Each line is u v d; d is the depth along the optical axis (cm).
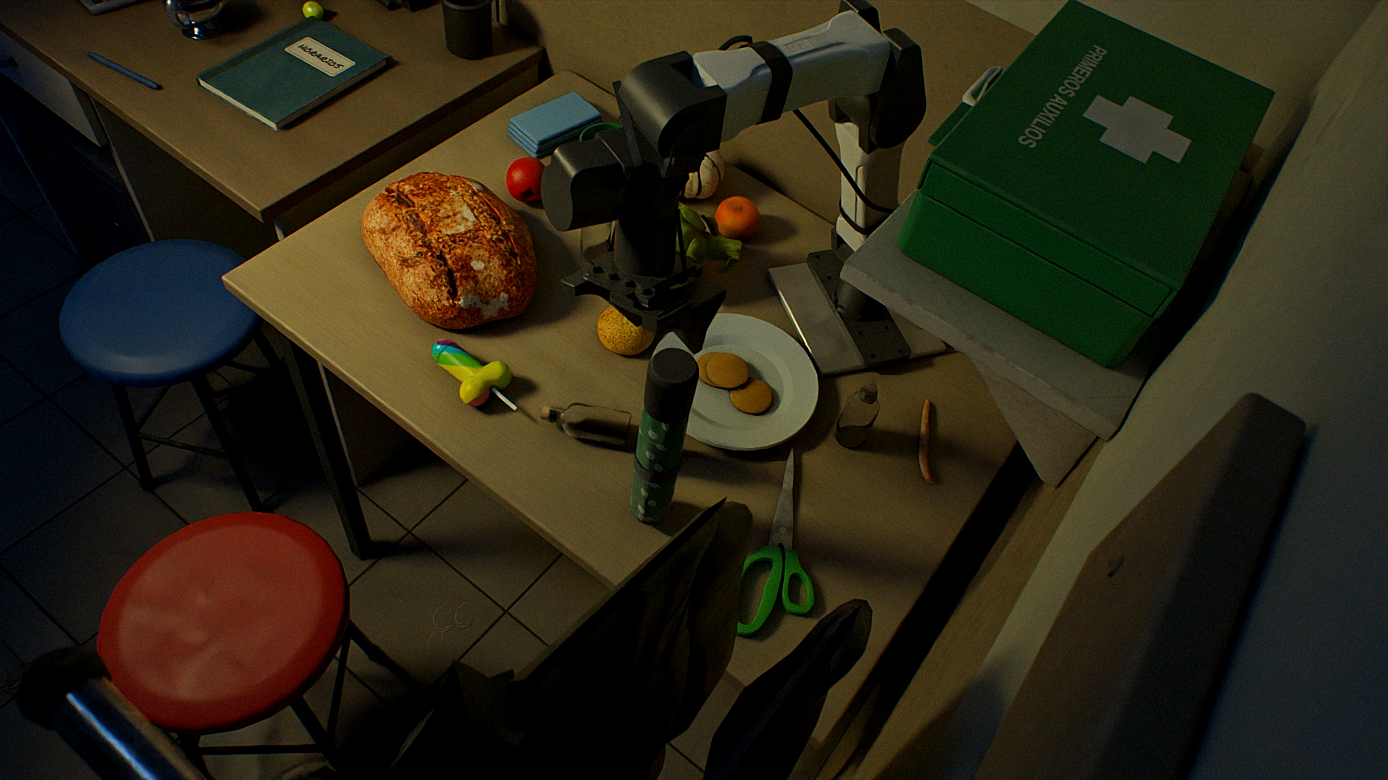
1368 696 14.8
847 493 109.1
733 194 138.0
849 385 119.0
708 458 109.3
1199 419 41.4
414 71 145.2
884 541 105.8
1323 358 29.0
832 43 82.4
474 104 147.7
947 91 115.1
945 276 71.6
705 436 108.8
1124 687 19.8
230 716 112.6
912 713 77.3
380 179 139.4
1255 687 18.8
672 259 86.8
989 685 49.8
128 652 114.6
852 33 83.7
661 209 82.6
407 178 120.3
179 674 113.9
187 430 184.5
